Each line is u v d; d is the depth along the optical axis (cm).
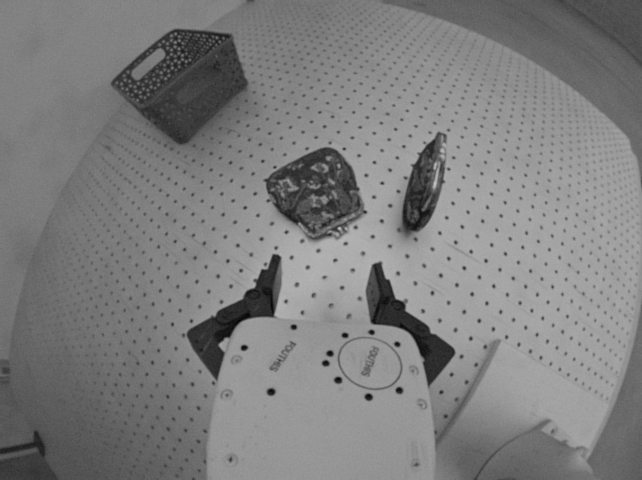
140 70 47.4
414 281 29.6
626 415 58.2
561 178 30.4
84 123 41.5
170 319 31.2
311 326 12.5
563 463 12.1
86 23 25.2
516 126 33.9
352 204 30.7
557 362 23.4
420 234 30.7
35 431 25.5
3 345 31.3
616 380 19.5
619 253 25.2
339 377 9.6
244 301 15.2
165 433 26.5
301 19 48.9
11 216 30.6
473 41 41.7
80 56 29.8
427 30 43.5
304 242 32.1
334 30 45.5
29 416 27.3
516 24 161.6
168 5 39.9
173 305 31.7
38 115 28.1
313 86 39.9
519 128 33.7
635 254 24.3
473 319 27.1
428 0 177.2
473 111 35.4
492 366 24.1
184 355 29.6
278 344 11.1
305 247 31.9
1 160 23.1
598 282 25.0
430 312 28.1
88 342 31.5
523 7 179.9
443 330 27.3
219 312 14.1
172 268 33.2
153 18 39.5
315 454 6.8
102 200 39.5
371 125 36.1
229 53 33.4
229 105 41.0
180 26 48.0
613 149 30.5
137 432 26.6
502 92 36.3
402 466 6.5
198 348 11.9
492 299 27.4
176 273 32.9
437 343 13.7
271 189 30.5
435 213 31.3
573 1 195.4
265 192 34.7
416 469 6.4
